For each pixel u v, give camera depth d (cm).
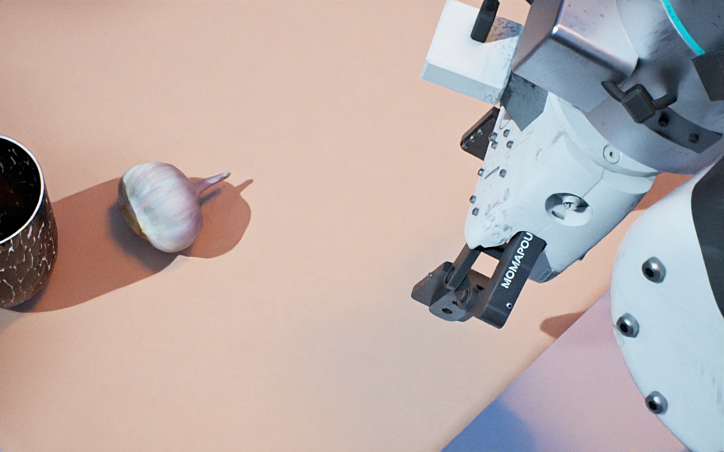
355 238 90.4
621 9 55.7
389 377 86.1
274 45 97.0
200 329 87.2
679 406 44.2
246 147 93.3
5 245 78.6
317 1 98.8
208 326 87.3
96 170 92.1
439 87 95.9
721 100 54.6
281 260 89.5
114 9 98.0
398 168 92.9
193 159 92.7
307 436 84.2
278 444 83.9
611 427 85.2
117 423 84.2
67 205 90.8
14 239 78.7
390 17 98.4
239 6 98.5
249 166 92.6
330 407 85.1
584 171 62.1
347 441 84.2
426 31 98.0
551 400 85.8
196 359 86.3
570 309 88.6
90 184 91.6
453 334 87.6
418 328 87.7
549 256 67.3
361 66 96.5
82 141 93.1
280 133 93.8
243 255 89.6
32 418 84.2
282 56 96.7
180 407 84.8
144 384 85.4
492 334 87.7
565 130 62.3
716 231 39.9
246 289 88.5
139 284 88.4
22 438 83.6
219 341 86.9
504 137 69.1
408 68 96.5
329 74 96.1
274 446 83.9
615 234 91.2
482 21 62.7
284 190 91.9
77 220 90.4
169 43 96.8
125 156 92.6
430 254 90.1
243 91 95.3
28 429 83.9
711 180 40.5
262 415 84.7
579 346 87.5
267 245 90.0
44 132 93.3
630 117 57.5
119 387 85.3
